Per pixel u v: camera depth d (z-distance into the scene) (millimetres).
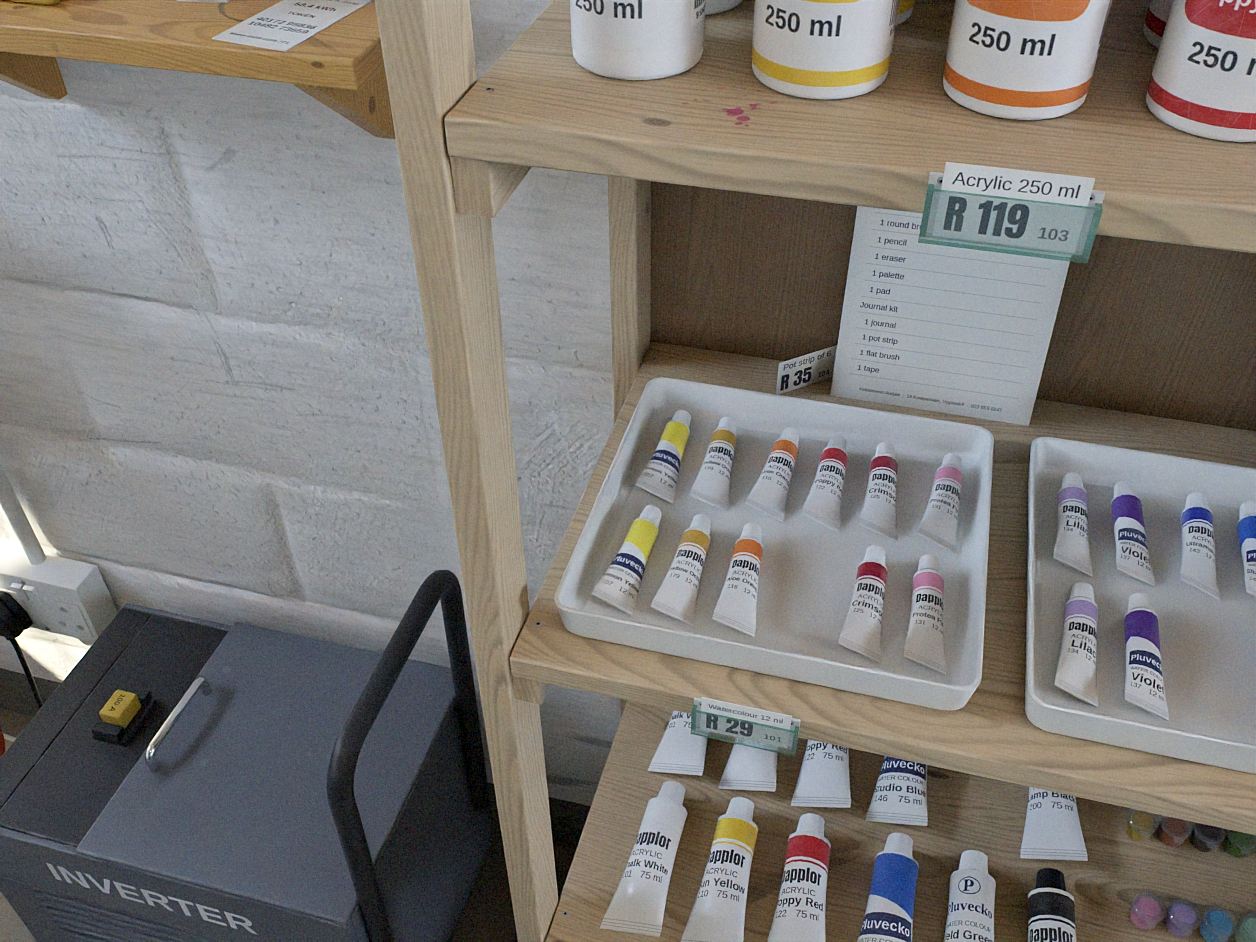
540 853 864
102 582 1407
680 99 476
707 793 1029
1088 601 689
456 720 1245
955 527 755
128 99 942
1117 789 619
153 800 1131
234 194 981
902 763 1020
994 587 728
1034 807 996
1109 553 745
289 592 1330
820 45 456
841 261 847
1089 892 956
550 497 1114
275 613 1363
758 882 964
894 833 967
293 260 1009
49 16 779
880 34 461
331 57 721
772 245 854
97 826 1110
